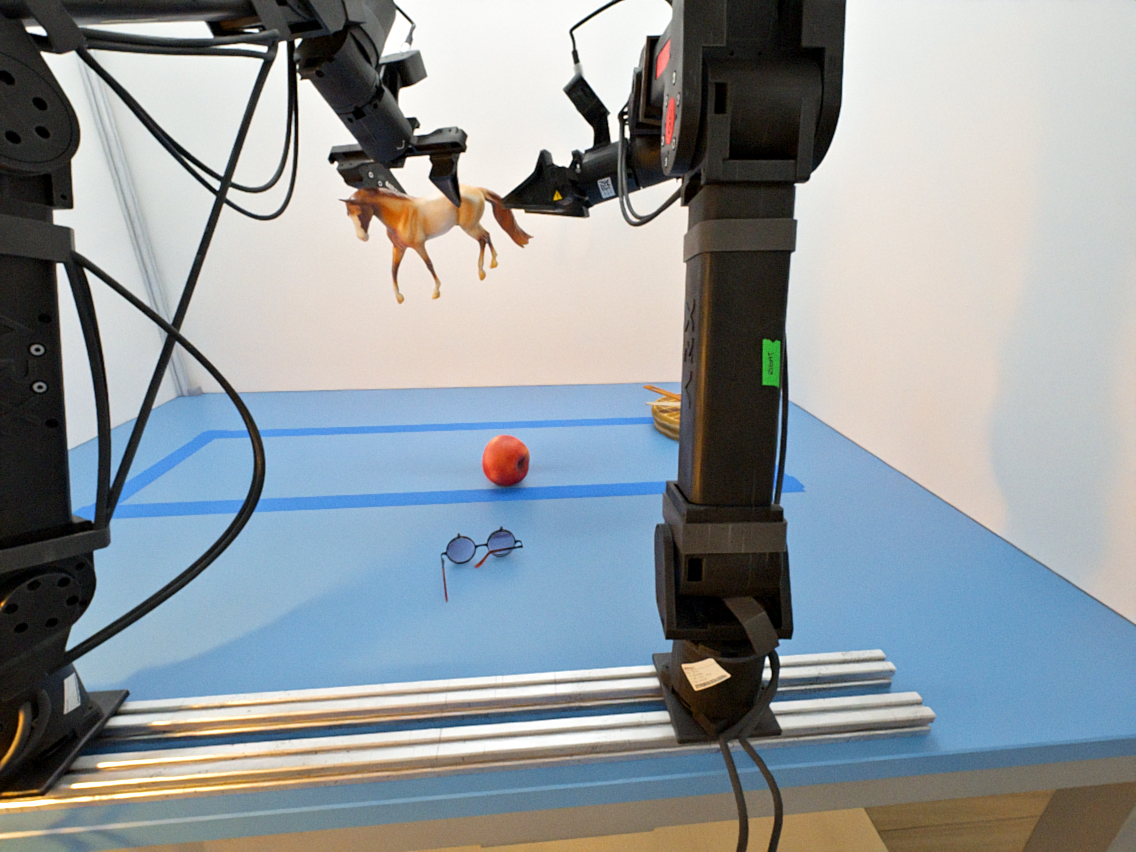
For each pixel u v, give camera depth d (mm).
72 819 299
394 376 1087
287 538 569
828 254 881
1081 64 477
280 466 740
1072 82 485
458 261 1012
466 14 865
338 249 985
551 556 539
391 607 466
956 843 973
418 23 864
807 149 264
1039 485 528
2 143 245
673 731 330
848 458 769
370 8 456
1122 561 456
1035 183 523
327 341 1048
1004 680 392
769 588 312
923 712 344
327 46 442
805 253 953
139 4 301
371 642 427
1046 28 507
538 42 889
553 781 320
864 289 791
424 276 1017
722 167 266
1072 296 491
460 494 663
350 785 318
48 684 300
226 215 946
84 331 287
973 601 475
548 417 933
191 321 1010
